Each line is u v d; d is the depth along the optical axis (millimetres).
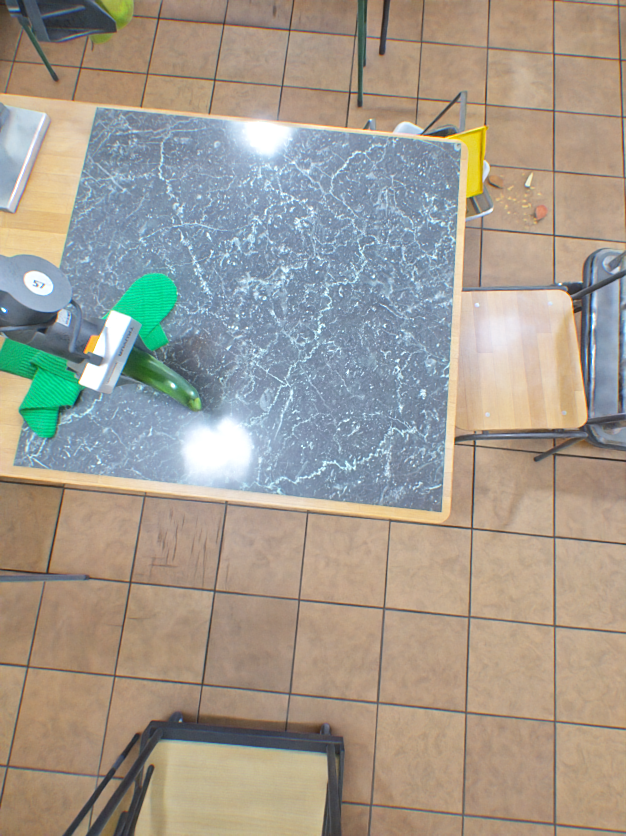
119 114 713
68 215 682
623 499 1336
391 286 662
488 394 927
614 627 1270
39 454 611
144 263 666
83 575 1258
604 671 1246
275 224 680
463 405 922
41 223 679
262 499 605
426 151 706
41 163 699
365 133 714
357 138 709
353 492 606
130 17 421
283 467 611
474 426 914
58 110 717
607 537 1315
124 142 704
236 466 611
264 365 638
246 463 612
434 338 648
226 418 623
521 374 936
